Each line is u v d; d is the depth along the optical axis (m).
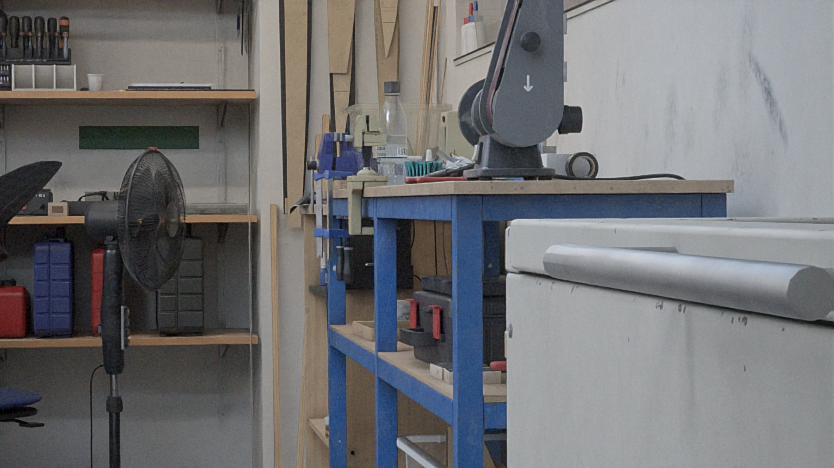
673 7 3.538
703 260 0.497
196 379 6.626
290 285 6.196
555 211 3.028
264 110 6.177
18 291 6.161
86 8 6.556
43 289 6.135
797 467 0.559
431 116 6.254
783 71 2.955
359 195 4.083
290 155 6.132
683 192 3.022
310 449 5.732
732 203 3.206
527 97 2.985
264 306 6.185
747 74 3.124
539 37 2.961
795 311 0.427
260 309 6.249
